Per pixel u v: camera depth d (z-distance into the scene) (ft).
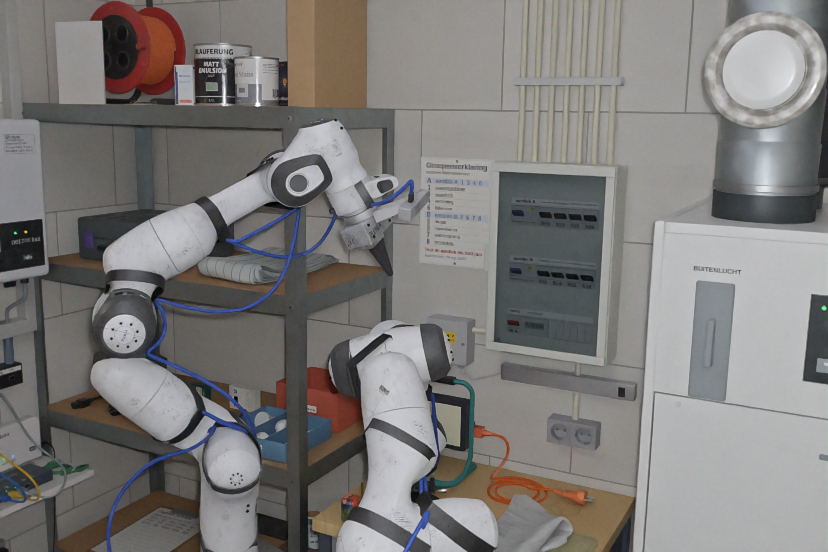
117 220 7.475
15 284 7.074
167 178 8.609
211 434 5.173
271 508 8.628
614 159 6.474
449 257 7.243
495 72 6.812
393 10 7.149
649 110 6.298
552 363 6.962
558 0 6.428
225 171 8.247
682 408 4.669
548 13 6.540
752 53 4.152
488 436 7.341
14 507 6.735
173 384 5.070
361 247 5.249
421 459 4.286
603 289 6.313
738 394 4.519
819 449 4.371
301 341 6.338
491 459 7.361
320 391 7.292
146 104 6.747
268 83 6.663
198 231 4.898
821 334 4.276
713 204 4.839
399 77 7.218
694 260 4.520
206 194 8.402
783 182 4.525
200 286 6.674
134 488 9.103
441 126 7.105
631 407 6.707
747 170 4.581
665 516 4.807
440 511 4.163
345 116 6.584
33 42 7.484
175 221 4.853
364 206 5.177
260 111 6.150
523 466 7.228
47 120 7.194
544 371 6.904
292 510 6.572
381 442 4.326
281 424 7.136
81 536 8.243
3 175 6.747
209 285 6.629
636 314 6.575
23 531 7.892
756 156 4.542
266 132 7.950
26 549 7.942
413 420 4.359
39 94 7.590
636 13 6.237
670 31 6.146
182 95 6.704
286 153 5.046
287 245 6.211
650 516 4.849
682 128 6.209
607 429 6.827
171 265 4.863
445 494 6.752
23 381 7.733
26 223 6.965
